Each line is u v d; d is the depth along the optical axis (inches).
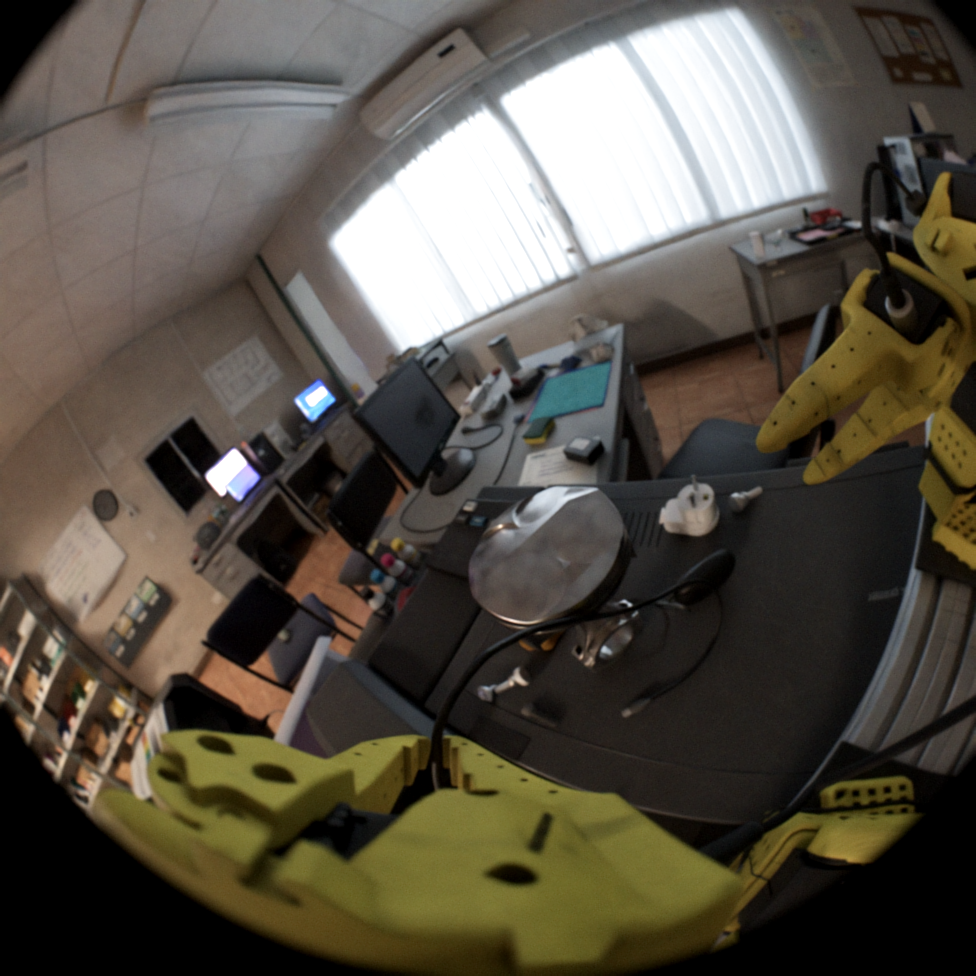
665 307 80.86
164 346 87.61
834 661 4.44
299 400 124.59
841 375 2.88
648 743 5.83
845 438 3.91
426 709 9.87
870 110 25.42
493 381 61.32
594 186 67.25
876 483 7.31
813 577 6.97
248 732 17.90
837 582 6.21
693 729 5.53
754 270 50.67
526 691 9.20
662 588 10.27
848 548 6.69
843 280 50.06
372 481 51.12
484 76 56.95
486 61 53.78
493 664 10.75
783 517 9.39
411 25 40.50
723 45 34.51
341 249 97.98
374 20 33.97
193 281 85.80
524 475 34.12
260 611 34.25
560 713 7.97
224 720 16.14
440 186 77.37
